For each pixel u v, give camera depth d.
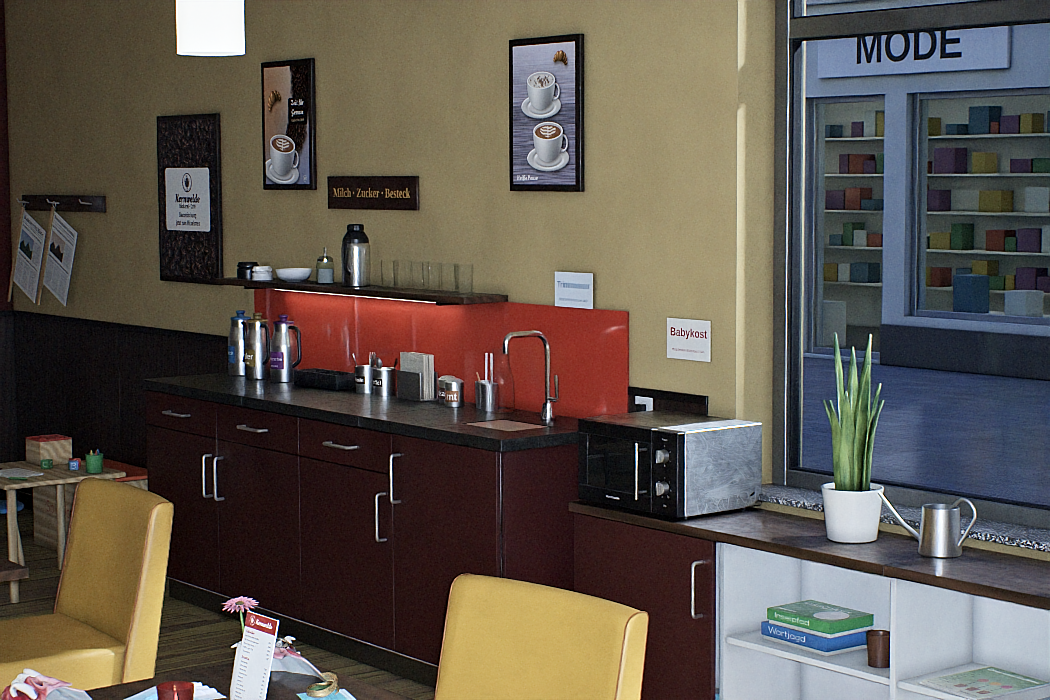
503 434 6.287
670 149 6.265
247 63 8.288
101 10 9.312
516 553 6.244
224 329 8.583
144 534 5.407
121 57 9.182
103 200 9.389
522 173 6.835
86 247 9.597
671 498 5.822
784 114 6.083
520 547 6.253
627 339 6.475
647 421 6.047
